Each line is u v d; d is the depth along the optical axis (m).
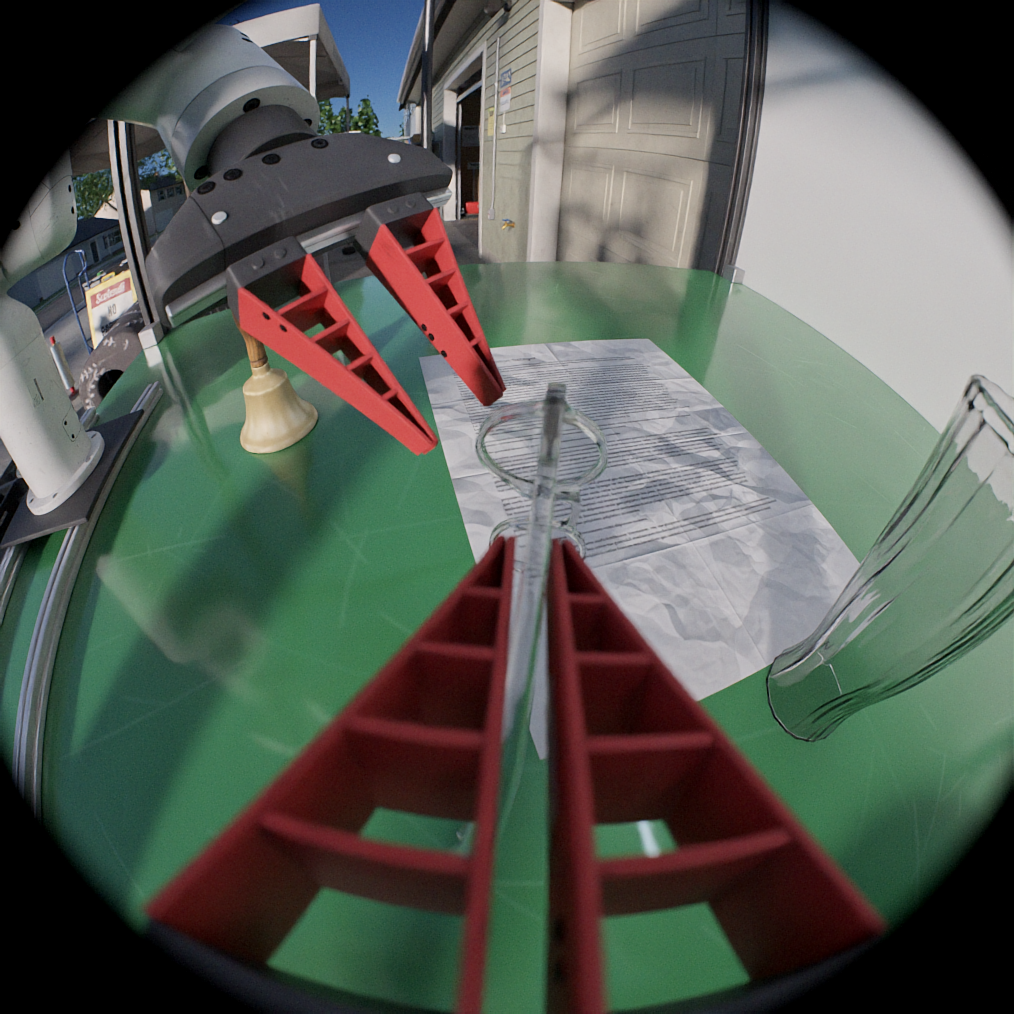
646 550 0.288
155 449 0.353
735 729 0.199
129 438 0.354
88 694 0.171
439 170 0.158
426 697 0.062
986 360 0.337
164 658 0.206
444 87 4.155
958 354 0.389
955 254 0.323
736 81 0.759
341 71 2.224
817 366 0.550
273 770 0.173
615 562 0.281
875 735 0.181
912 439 0.435
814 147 0.488
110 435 0.331
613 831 0.165
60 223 0.149
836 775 0.169
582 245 2.196
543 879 0.148
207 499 0.306
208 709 0.190
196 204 0.101
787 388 0.478
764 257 0.757
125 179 0.350
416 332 0.520
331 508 0.305
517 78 1.944
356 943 0.114
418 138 5.246
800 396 0.468
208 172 0.119
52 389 0.227
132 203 0.391
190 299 0.112
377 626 0.242
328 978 0.095
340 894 0.132
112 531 0.273
